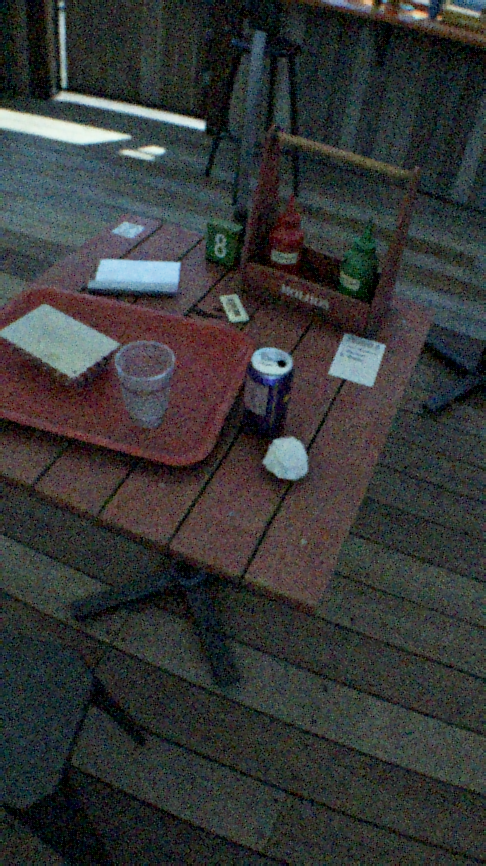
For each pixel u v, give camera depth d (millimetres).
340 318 1102
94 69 3603
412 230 3064
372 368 1048
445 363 2328
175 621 1459
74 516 1615
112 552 1560
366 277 1074
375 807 1224
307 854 1139
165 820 1143
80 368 937
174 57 3401
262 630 1479
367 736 1333
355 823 1195
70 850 912
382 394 1008
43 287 1036
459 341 2445
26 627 1378
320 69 3134
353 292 1095
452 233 3117
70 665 905
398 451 1969
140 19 3296
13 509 1596
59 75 3660
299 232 1094
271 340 1061
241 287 1147
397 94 3095
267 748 1283
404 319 1168
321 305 1101
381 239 2946
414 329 1150
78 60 3584
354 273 1069
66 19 3414
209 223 1156
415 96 3071
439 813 1230
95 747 1220
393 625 1541
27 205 2722
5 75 3715
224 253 1186
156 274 1149
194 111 3598
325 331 1103
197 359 994
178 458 819
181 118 3761
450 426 2093
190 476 832
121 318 1030
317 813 1200
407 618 1560
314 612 735
